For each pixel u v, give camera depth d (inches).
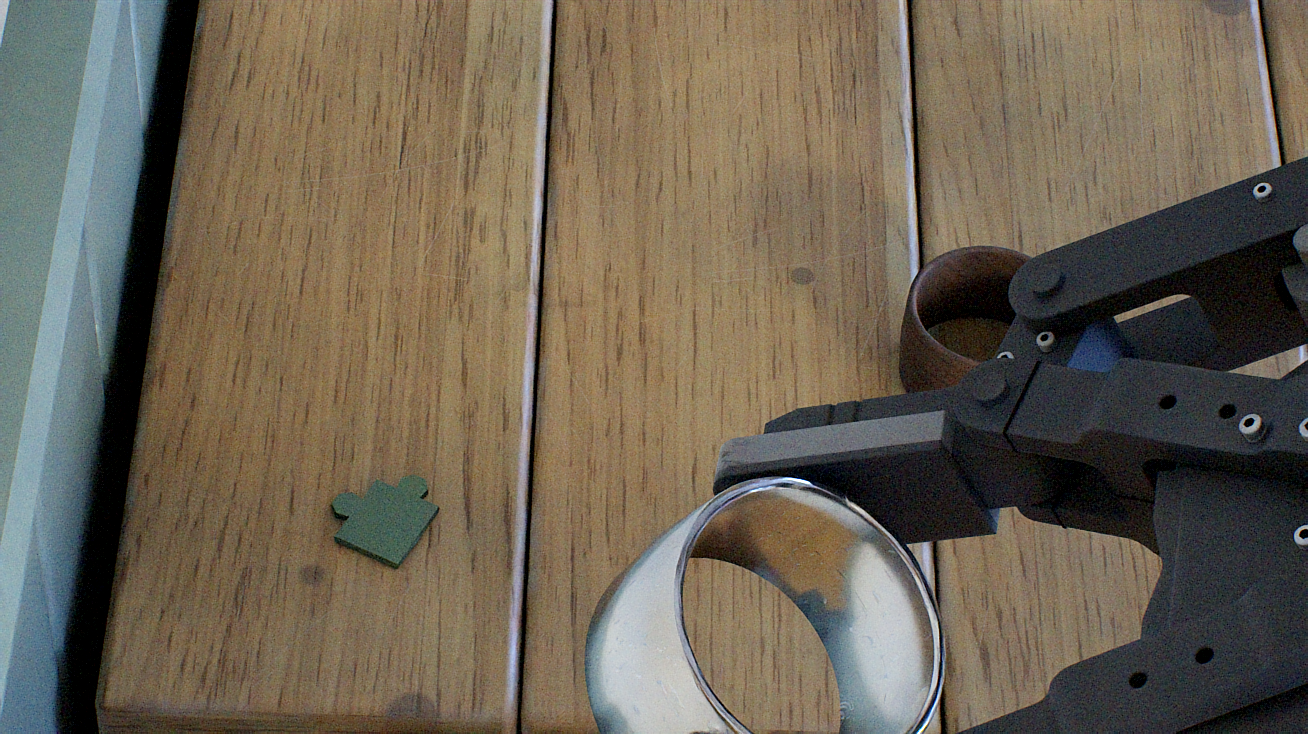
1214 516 17.93
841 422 19.70
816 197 39.08
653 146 39.52
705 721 18.53
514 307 37.84
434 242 38.43
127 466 39.17
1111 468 18.62
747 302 38.00
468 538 35.72
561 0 41.10
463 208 38.78
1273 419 17.77
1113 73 40.57
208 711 34.27
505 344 37.48
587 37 40.66
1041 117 40.05
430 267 38.18
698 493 36.22
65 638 34.95
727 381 37.24
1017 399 18.94
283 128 39.51
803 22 40.95
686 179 39.20
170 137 41.98
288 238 38.39
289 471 36.22
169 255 38.18
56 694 34.49
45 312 29.62
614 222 38.72
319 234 38.45
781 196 39.07
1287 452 17.55
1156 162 39.63
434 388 37.04
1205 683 17.06
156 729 34.46
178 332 37.43
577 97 40.00
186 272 38.01
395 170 39.13
